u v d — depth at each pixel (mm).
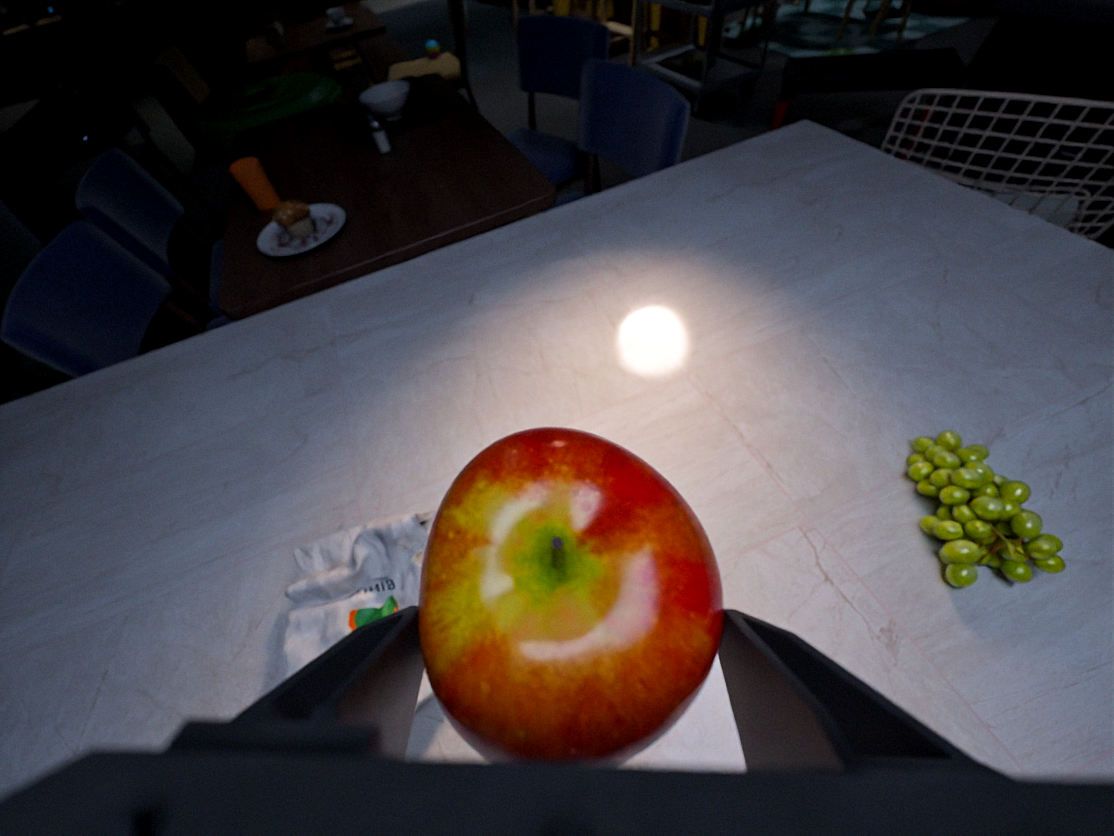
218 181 3192
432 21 5270
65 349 850
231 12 3392
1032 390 512
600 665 79
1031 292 599
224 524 561
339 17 2193
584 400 597
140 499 604
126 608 511
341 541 513
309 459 604
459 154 1116
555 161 1603
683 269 732
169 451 651
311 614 446
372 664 82
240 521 560
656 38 3439
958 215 715
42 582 548
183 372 758
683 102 945
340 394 671
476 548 91
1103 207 1717
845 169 841
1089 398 496
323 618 445
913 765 67
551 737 77
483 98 3438
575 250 808
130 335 1057
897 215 737
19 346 798
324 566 503
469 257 844
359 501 552
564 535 95
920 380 541
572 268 777
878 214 745
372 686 82
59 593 535
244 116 1575
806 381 564
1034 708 349
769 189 837
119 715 442
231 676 449
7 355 1344
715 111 2714
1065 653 366
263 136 1414
